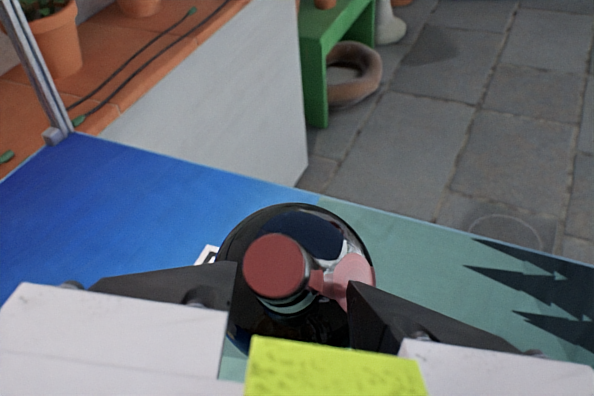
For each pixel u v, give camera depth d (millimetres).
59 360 89
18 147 945
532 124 2160
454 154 2067
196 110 1299
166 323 104
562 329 461
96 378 87
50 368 87
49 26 1016
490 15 2871
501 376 107
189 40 1188
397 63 2598
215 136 1408
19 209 640
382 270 525
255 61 1506
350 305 170
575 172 1935
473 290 499
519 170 1968
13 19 625
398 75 2517
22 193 662
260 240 108
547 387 107
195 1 1342
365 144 2160
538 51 2562
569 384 109
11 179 684
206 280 142
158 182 654
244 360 467
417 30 2822
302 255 107
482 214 1827
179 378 90
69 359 89
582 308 475
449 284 506
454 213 1841
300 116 1899
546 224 1768
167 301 116
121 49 1186
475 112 2258
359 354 88
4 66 1154
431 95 2371
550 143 2064
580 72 2400
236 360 468
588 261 1644
